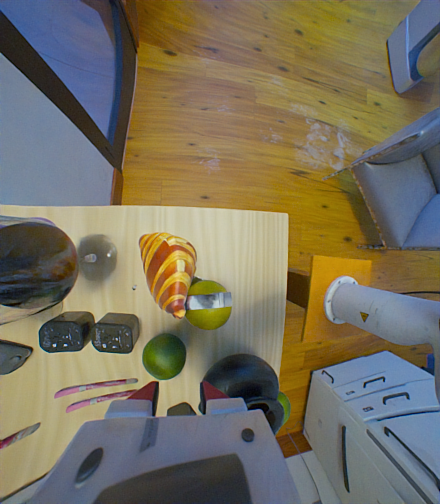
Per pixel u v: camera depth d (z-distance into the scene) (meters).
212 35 1.197
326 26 1.414
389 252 1.610
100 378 0.292
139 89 1.098
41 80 0.438
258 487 0.055
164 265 0.240
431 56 1.407
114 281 0.298
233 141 1.252
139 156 1.123
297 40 1.356
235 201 1.264
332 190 1.434
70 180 0.565
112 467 0.057
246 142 1.272
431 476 0.732
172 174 1.173
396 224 1.053
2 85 0.370
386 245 1.198
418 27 1.445
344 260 0.459
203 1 1.179
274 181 1.321
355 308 0.363
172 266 0.232
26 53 0.425
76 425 0.284
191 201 1.203
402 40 1.496
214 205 1.235
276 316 0.362
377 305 0.316
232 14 1.227
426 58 1.422
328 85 1.433
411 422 0.890
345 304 0.394
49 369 0.273
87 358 0.287
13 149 0.370
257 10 1.271
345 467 0.973
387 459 0.790
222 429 0.074
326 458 1.118
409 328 0.249
